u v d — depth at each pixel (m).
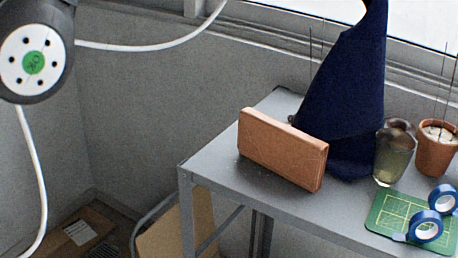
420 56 1.015
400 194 0.821
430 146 0.829
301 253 1.462
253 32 1.198
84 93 1.719
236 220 1.562
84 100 1.741
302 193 0.824
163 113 1.509
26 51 0.356
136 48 0.531
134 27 1.397
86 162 1.926
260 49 1.181
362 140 0.895
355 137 0.904
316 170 0.786
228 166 0.885
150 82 1.474
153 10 1.352
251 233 1.470
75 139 1.820
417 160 0.887
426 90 0.997
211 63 1.295
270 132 0.828
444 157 0.833
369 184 0.850
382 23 0.763
